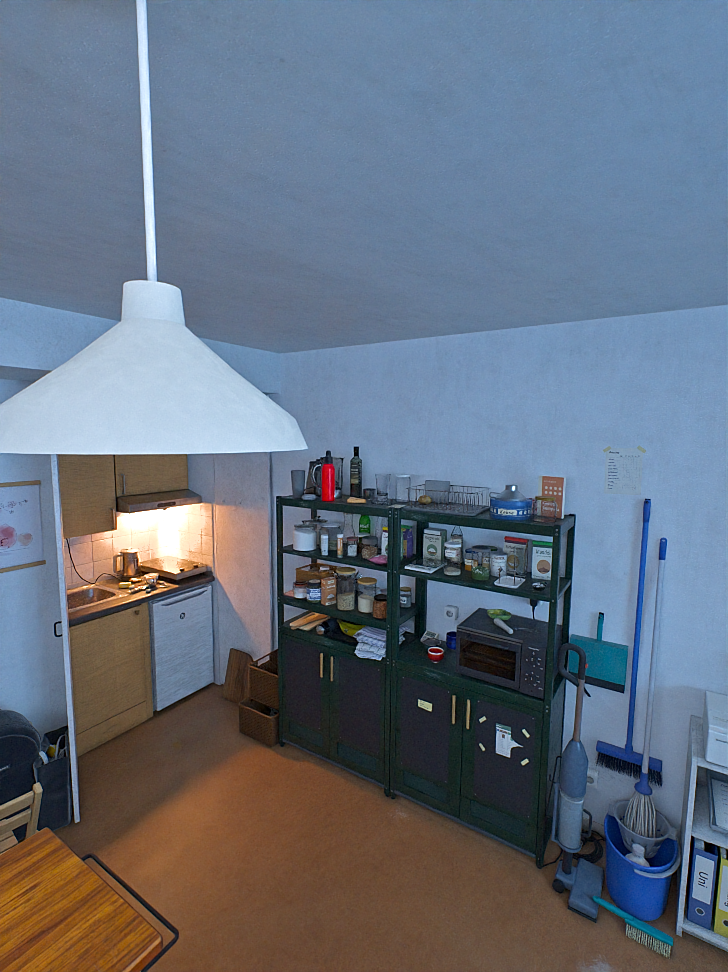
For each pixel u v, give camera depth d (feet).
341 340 9.186
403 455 9.334
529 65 2.288
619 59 2.248
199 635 12.057
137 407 1.396
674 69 2.307
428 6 1.975
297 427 1.867
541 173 3.238
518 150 2.977
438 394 8.830
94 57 2.258
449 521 7.632
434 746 8.153
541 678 7.075
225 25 2.075
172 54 2.237
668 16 2.015
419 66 2.299
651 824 6.997
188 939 6.300
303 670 9.623
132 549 12.037
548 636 6.958
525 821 7.405
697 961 6.079
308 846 7.726
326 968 5.970
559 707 7.711
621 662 7.383
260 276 5.429
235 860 7.465
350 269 5.175
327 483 8.994
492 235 4.259
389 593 8.357
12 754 7.587
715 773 6.941
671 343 6.852
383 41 2.154
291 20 2.047
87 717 9.887
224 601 12.203
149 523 12.837
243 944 6.243
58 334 6.980
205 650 12.247
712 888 6.212
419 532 9.150
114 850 7.628
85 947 3.330
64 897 3.685
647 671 7.393
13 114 2.670
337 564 10.445
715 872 6.178
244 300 6.428
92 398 1.404
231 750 10.037
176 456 12.110
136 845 7.722
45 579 8.936
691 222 3.970
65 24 2.075
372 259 4.871
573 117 2.662
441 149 2.972
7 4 1.980
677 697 7.208
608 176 3.270
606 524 7.516
